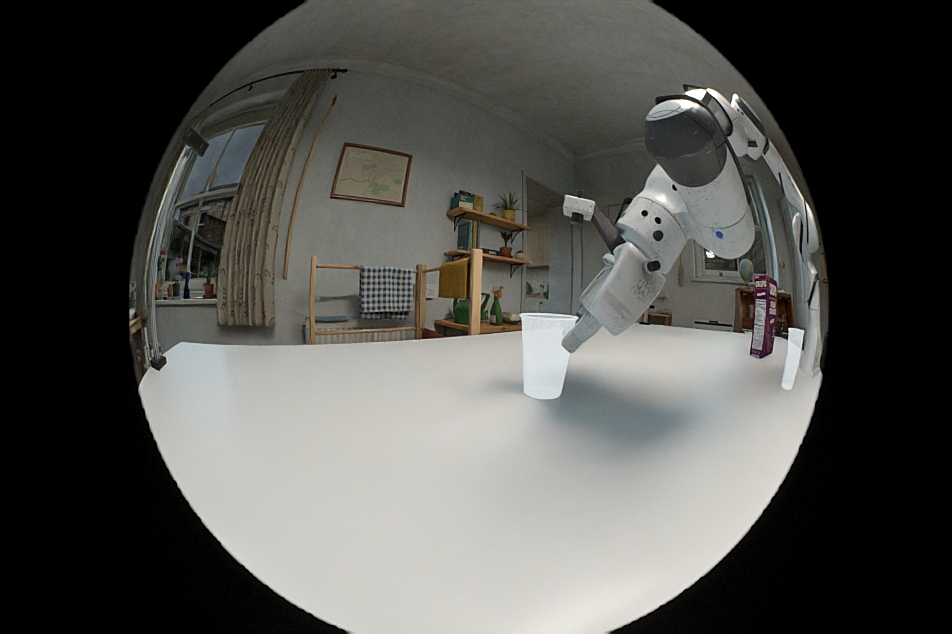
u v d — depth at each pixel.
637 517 0.074
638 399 0.249
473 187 1.757
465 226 1.624
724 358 0.350
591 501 0.103
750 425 0.089
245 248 0.801
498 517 0.100
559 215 2.799
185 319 0.519
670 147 0.115
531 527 0.089
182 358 0.137
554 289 2.900
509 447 0.178
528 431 0.204
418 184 1.487
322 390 0.248
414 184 1.470
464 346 0.573
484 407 0.256
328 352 0.420
